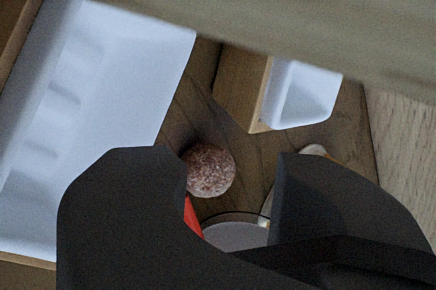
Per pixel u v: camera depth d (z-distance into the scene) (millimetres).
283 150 619
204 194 476
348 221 174
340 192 190
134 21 341
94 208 171
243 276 151
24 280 392
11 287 385
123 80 353
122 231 162
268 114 467
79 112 347
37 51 282
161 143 461
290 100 507
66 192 182
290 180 202
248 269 154
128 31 350
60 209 173
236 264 155
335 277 154
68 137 347
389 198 189
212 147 475
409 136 761
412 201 871
